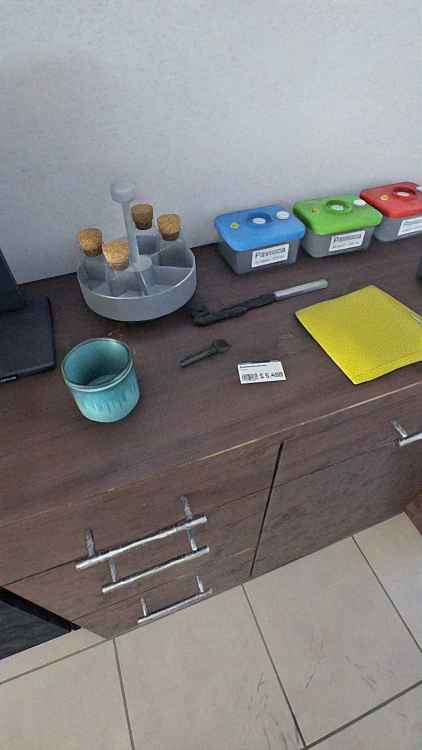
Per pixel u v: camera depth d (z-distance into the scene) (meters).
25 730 0.896
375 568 1.141
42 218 0.592
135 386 0.436
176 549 0.644
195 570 0.784
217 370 0.503
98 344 0.441
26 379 0.497
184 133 0.579
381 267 0.669
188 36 0.494
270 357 0.518
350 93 0.625
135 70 0.501
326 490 0.717
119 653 1.005
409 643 1.007
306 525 0.853
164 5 0.463
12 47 0.440
